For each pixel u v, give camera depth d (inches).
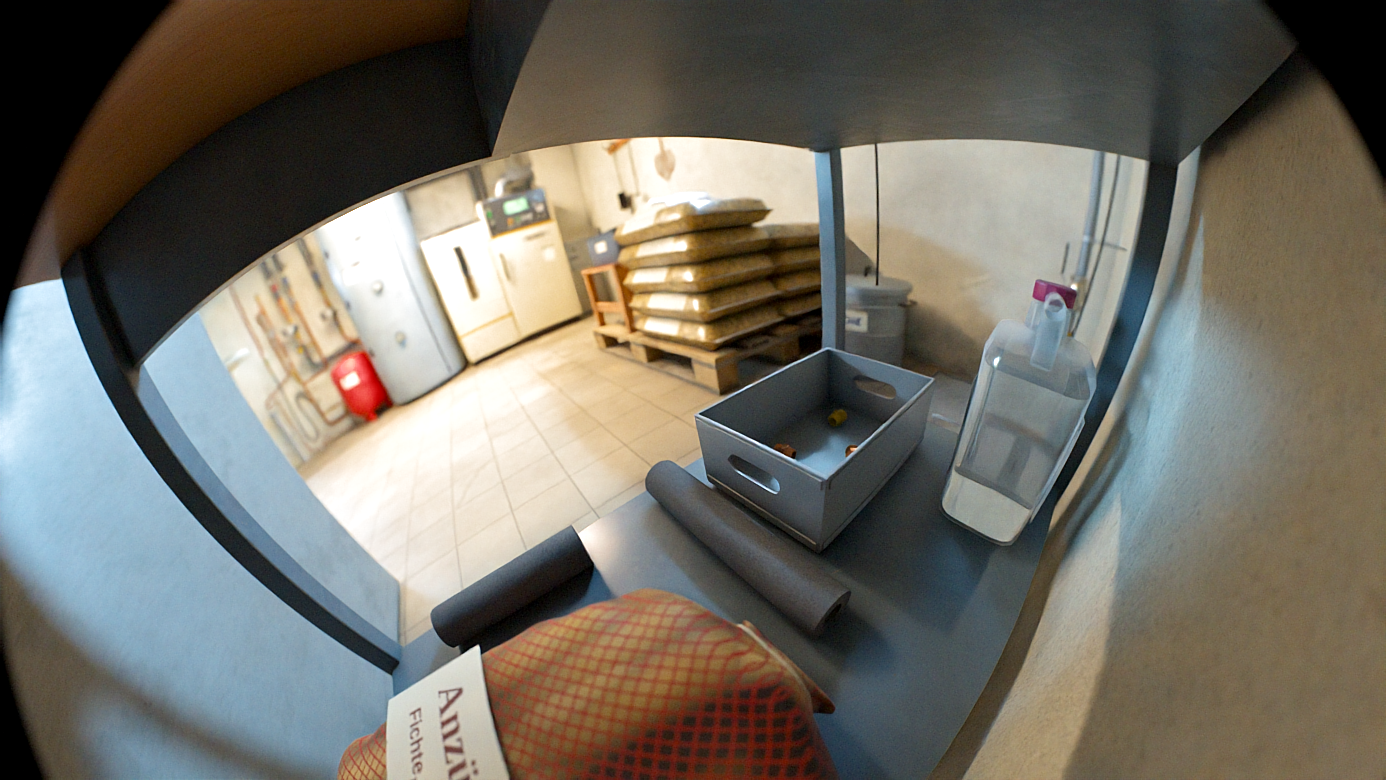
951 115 7.22
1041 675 7.94
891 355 43.02
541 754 5.13
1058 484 15.19
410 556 31.57
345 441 80.88
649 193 75.55
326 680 12.14
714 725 5.67
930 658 10.77
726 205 34.59
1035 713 6.68
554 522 32.56
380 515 39.59
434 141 5.92
